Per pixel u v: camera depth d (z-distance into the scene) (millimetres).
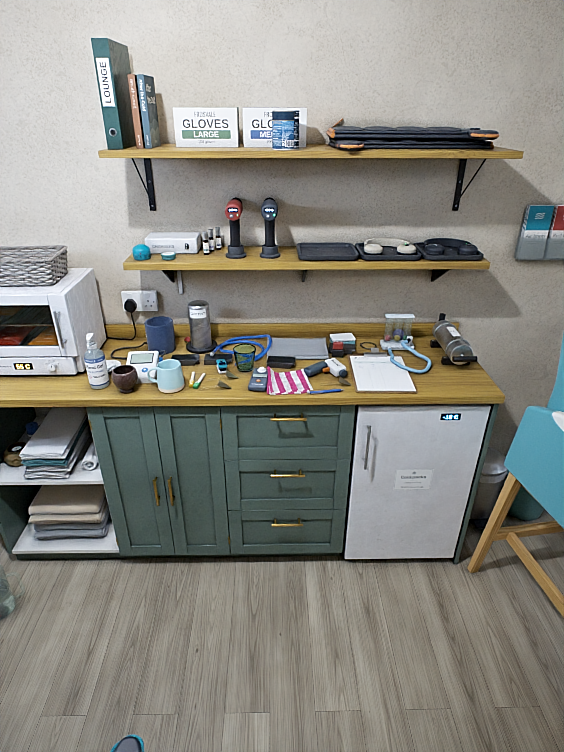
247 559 2218
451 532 2097
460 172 1876
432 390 1775
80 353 1835
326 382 1824
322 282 2084
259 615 1974
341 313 2154
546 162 1868
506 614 1980
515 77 1730
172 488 1951
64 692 1711
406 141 1615
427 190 1910
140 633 1905
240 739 1586
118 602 2024
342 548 2136
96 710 1661
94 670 1779
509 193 1921
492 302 2142
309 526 2078
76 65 1688
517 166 1873
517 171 1882
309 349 2033
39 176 1859
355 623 1945
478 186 1906
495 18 1645
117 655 1828
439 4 1624
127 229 1961
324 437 1853
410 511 2032
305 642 1875
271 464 1901
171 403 1730
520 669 1786
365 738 1589
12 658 1816
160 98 1741
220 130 1644
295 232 1979
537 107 1777
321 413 1790
